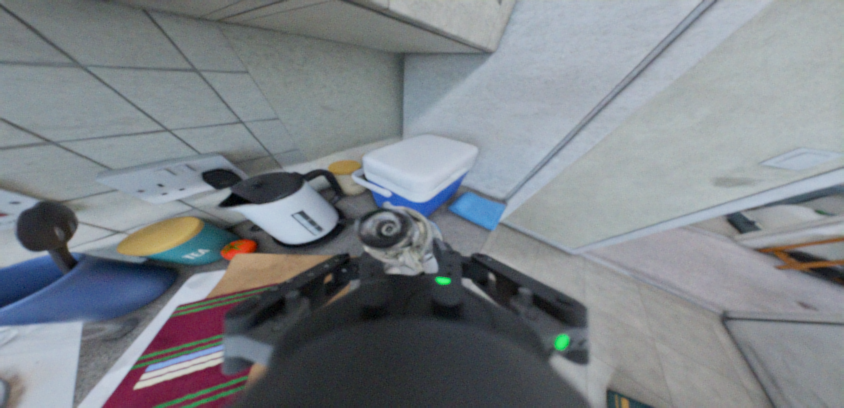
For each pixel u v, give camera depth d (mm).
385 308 52
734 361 839
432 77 460
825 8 396
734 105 538
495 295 85
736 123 556
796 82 465
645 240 1482
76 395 206
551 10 274
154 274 292
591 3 249
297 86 358
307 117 410
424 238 90
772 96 495
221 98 291
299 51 326
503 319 53
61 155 219
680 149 661
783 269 1297
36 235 169
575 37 278
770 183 594
